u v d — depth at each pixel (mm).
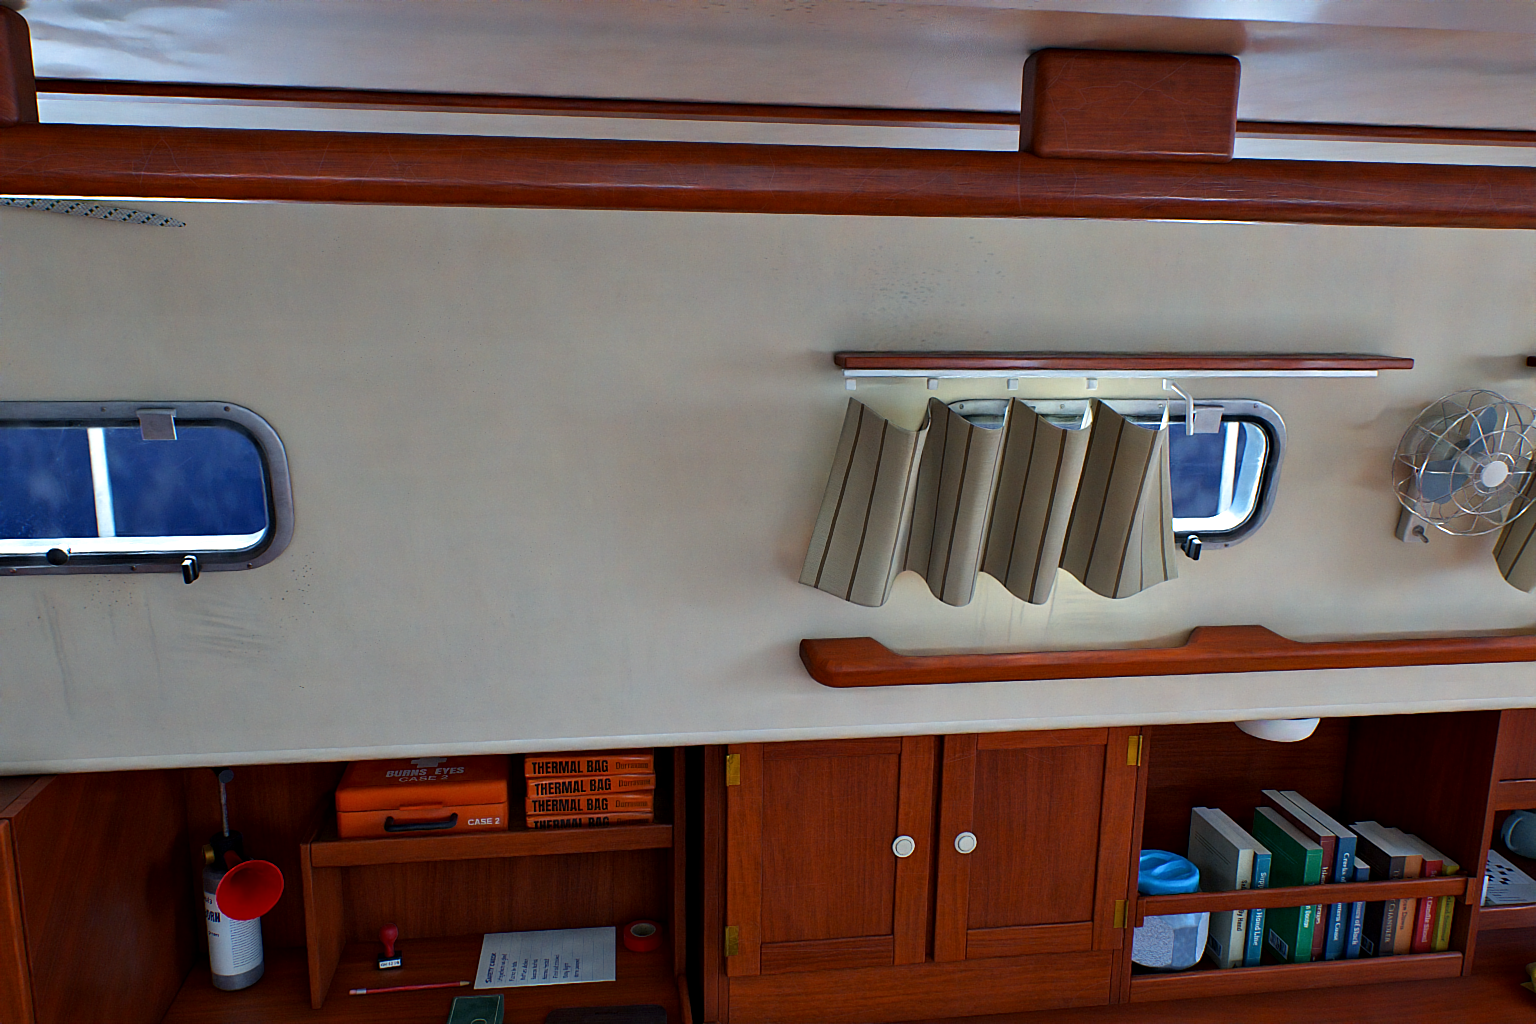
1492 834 2357
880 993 1722
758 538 1354
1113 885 1722
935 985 1733
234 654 1320
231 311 1174
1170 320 1318
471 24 494
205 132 482
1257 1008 1779
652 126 817
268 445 1225
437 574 1316
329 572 1298
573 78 624
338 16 482
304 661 1336
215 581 1283
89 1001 1428
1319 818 1894
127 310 1160
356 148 489
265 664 1330
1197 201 545
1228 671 1458
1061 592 1440
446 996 1718
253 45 545
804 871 1651
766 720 1454
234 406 1206
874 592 1284
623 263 1209
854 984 1713
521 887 1877
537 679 1387
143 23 500
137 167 477
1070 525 1354
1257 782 2135
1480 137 778
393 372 1221
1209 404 1359
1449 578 1513
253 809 1788
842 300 1257
